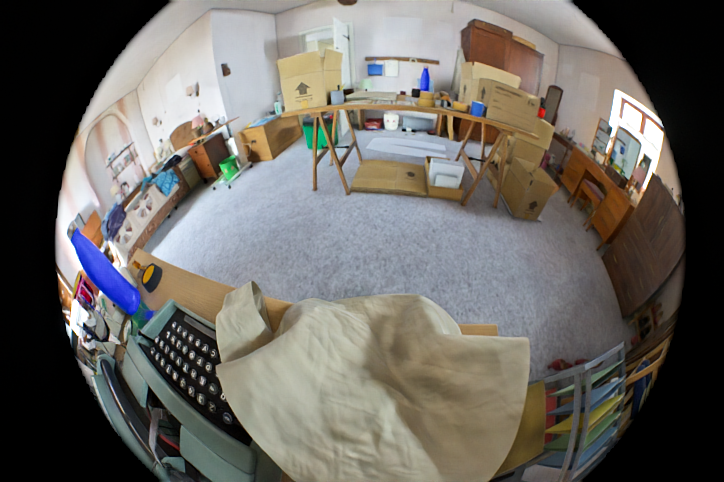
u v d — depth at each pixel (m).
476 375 0.110
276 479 0.081
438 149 2.311
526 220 1.402
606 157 0.933
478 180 1.297
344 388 0.124
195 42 0.670
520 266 1.096
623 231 0.707
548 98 1.685
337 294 1.036
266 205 1.595
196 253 1.246
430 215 1.433
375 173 1.735
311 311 0.208
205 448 0.058
